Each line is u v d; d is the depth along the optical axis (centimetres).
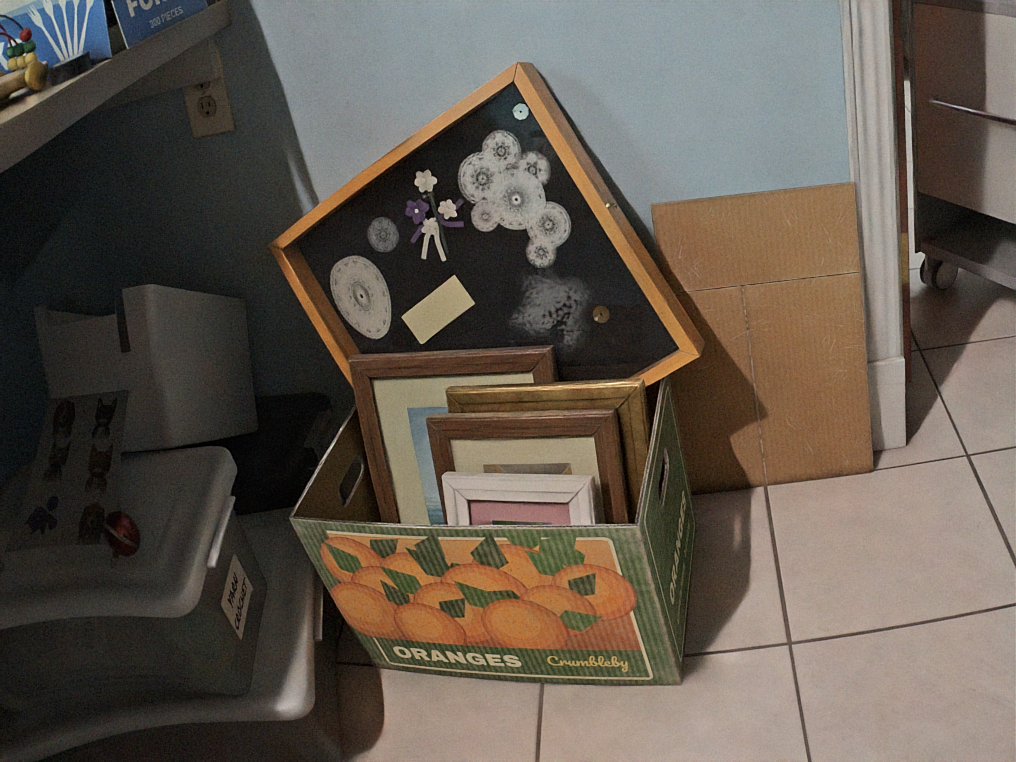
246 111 104.7
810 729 91.4
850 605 108.8
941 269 178.3
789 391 126.9
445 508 102.7
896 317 128.6
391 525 86.6
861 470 132.3
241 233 111.4
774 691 96.8
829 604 109.3
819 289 122.5
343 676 96.0
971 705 92.5
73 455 74.2
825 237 120.3
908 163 247.6
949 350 161.7
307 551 88.8
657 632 93.4
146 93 98.6
